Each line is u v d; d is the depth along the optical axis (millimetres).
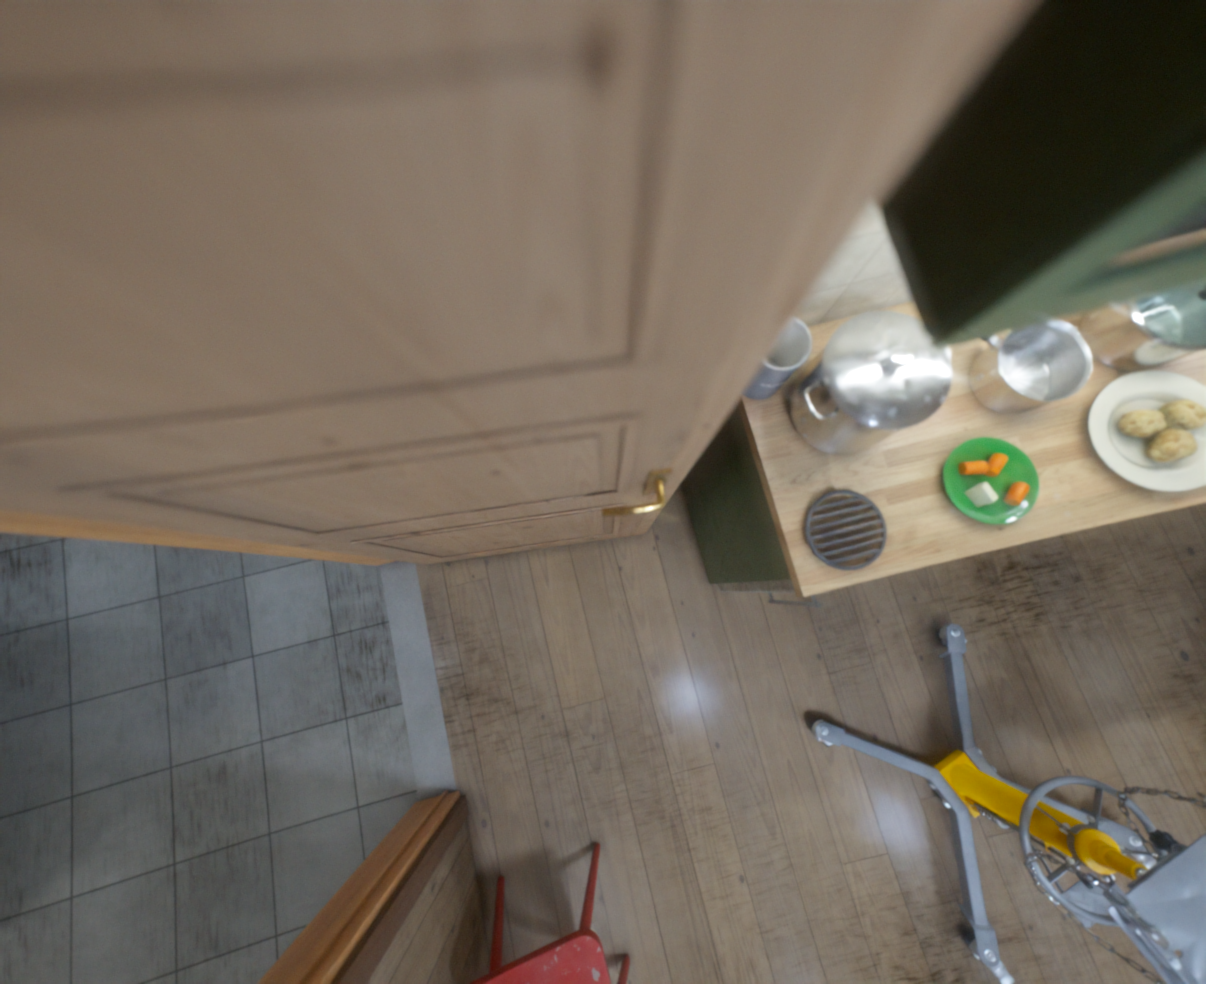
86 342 308
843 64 205
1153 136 332
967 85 439
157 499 641
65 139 193
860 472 1078
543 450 651
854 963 1730
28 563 1974
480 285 298
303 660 1904
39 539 1989
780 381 1011
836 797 1811
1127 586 1930
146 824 1818
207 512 721
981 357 1086
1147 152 336
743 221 282
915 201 512
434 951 1382
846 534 1056
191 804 1826
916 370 886
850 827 1795
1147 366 1080
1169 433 1039
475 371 414
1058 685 1872
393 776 1833
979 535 1054
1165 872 1098
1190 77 313
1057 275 421
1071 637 1900
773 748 1839
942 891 1764
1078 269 421
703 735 1849
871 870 1774
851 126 233
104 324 294
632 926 1749
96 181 209
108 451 477
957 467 1070
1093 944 1742
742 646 1901
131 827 1818
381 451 565
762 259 319
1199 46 307
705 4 172
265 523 839
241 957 1749
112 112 185
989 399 1078
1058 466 1077
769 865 1777
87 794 1837
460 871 1651
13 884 1796
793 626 1911
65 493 561
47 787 1843
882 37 199
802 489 1073
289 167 209
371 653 1906
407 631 1919
